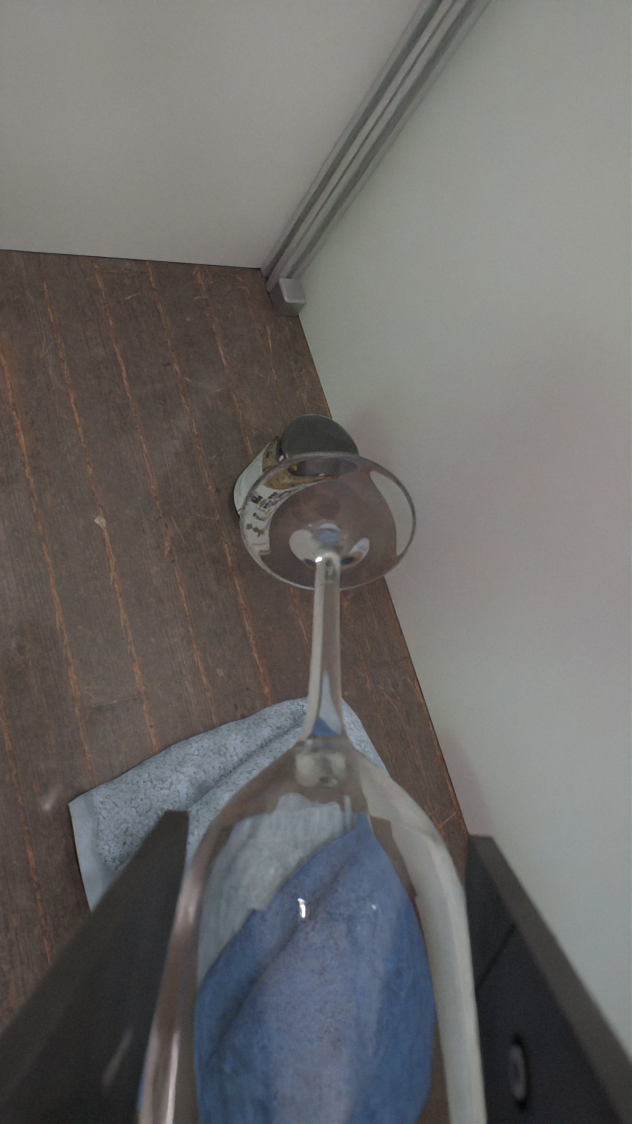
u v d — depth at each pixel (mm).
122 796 348
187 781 365
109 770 368
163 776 361
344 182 439
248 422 479
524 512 377
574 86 319
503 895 107
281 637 438
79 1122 80
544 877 402
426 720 465
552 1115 79
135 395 447
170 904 123
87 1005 80
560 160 330
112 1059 92
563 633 367
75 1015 76
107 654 387
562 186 331
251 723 395
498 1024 104
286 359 512
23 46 325
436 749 462
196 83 368
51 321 437
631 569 329
